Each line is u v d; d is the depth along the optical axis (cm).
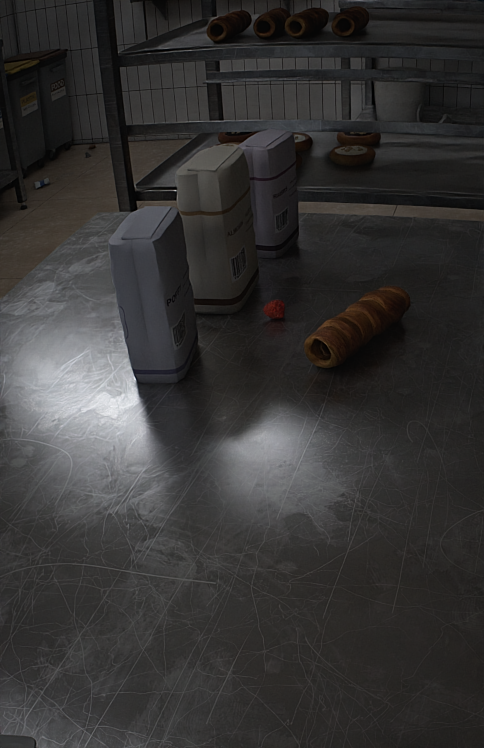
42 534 53.0
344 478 59.4
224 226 73.8
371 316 73.1
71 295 84.1
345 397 68.1
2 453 60.4
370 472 60.0
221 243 74.8
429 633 47.6
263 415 65.7
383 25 125.7
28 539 52.5
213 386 69.1
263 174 84.6
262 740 40.8
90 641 45.5
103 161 403.2
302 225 100.0
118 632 46.3
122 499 56.5
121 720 41.0
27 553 51.3
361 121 106.2
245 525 54.9
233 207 74.4
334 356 69.5
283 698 43.2
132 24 389.4
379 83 355.7
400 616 48.6
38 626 46.1
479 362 73.2
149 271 62.2
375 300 74.7
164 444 62.1
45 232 317.8
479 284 86.5
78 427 63.7
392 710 42.9
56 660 44.0
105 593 48.9
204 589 49.8
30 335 76.6
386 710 42.8
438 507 57.0
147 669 44.2
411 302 82.6
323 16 117.5
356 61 397.5
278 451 61.8
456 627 48.0
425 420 65.6
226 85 411.1
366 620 48.3
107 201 347.0
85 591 48.9
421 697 43.6
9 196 363.1
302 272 88.3
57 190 365.4
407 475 59.8
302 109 417.3
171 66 405.2
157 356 67.3
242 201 76.6
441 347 75.2
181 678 43.9
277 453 61.6
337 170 125.4
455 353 74.4
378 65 398.0
